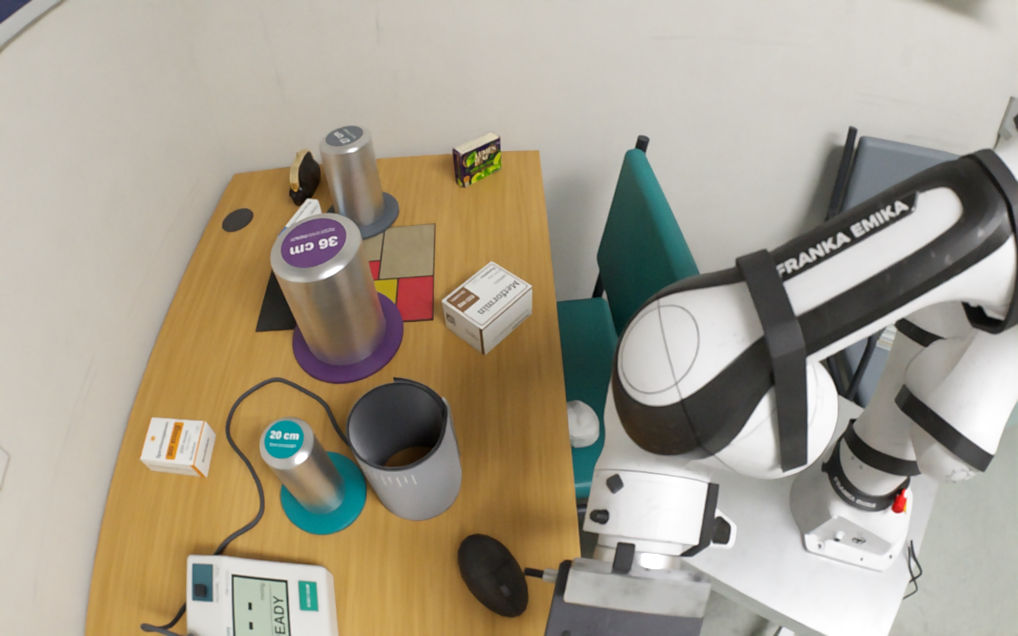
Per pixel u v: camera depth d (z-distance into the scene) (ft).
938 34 2.861
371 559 1.861
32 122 1.534
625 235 3.054
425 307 2.679
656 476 1.201
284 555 1.843
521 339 2.558
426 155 3.560
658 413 0.913
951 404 1.321
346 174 2.785
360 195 2.898
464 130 3.526
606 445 1.343
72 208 1.892
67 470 1.714
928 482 2.340
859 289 0.765
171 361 2.452
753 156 3.719
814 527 2.166
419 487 1.770
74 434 1.815
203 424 2.091
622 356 1.006
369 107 3.354
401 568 1.842
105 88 2.049
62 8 1.564
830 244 0.829
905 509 2.022
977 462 1.224
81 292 1.973
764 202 4.023
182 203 2.949
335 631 1.597
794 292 0.843
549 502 2.030
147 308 2.559
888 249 0.759
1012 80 3.010
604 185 3.887
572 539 1.925
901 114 3.392
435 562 1.864
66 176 1.828
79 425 1.864
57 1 1.477
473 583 1.730
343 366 2.415
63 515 1.611
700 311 0.928
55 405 1.710
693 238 4.272
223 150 3.465
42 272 1.684
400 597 1.764
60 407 1.743
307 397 2.342
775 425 0.949
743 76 3.262
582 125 3.534
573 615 1.149
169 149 2.757
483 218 3.124
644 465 1.219
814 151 3.676
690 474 1.212
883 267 0.756
